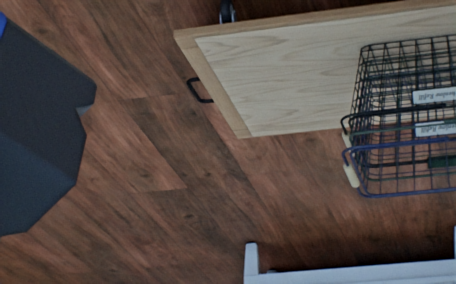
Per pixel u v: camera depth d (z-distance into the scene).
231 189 3.610
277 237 4.028
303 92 2.738
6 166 0.089
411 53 2.561
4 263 4.292
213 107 3.068
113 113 3.101
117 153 3.349
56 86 0.097
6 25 0.098
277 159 3.392
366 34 2.482
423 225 3.917
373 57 2.566
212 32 2.482
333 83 2.695
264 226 3.924
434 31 2.470
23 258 4.238
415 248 4.140
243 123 2.906
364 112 2.412
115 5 2.584
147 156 3.370
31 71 0.096
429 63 2.605
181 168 3.453
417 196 3.668
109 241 4.064
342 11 2.421
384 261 4.277
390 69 2.620
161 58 2.815
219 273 4.409
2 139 0.088
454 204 3.734
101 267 4.338
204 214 3.816
